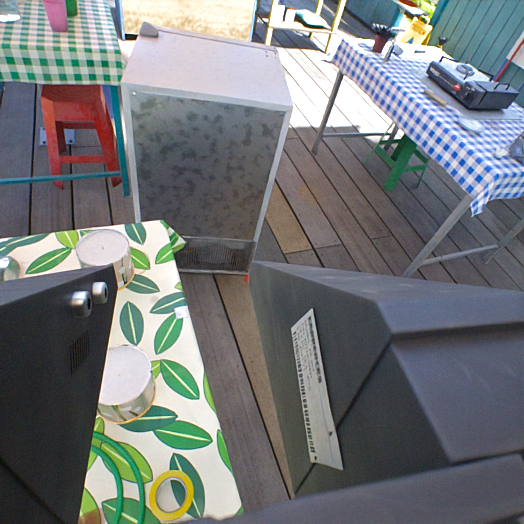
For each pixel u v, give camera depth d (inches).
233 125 41.65
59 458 2.56
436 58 80.19
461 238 86.52
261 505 43.58
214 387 51.70
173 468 19.71
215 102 39.23
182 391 22.49
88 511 17.75
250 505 43.35
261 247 71.06
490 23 129.88
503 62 127.96
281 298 3.60
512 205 101.64
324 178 90.67
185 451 20.37
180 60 42.33
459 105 63.74
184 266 62.55
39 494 2.20
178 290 27.17
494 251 79.10
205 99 38.84
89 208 68.58
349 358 2.12
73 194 70.14
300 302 3.01
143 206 49.94
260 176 47.94
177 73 40.02
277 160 46.18
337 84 82.14
